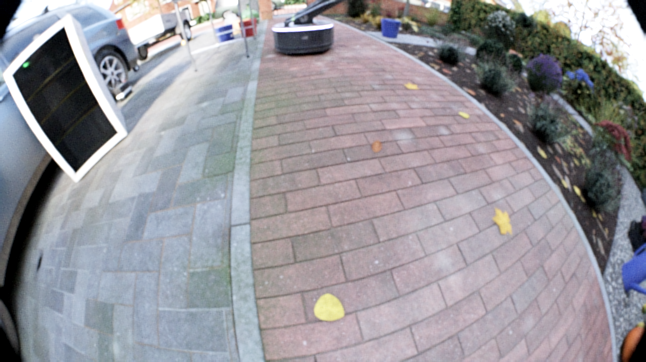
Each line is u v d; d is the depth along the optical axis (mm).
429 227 484
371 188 564
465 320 320
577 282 271
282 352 309
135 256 412
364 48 1558
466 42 2935
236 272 415
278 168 618
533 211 480
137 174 623
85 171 634
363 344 318
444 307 348
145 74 1881
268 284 402
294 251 455
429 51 1710
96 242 415
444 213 504
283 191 563
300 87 983
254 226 492
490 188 553
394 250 447
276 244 463
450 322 324
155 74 1704
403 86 1012
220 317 346
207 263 424
